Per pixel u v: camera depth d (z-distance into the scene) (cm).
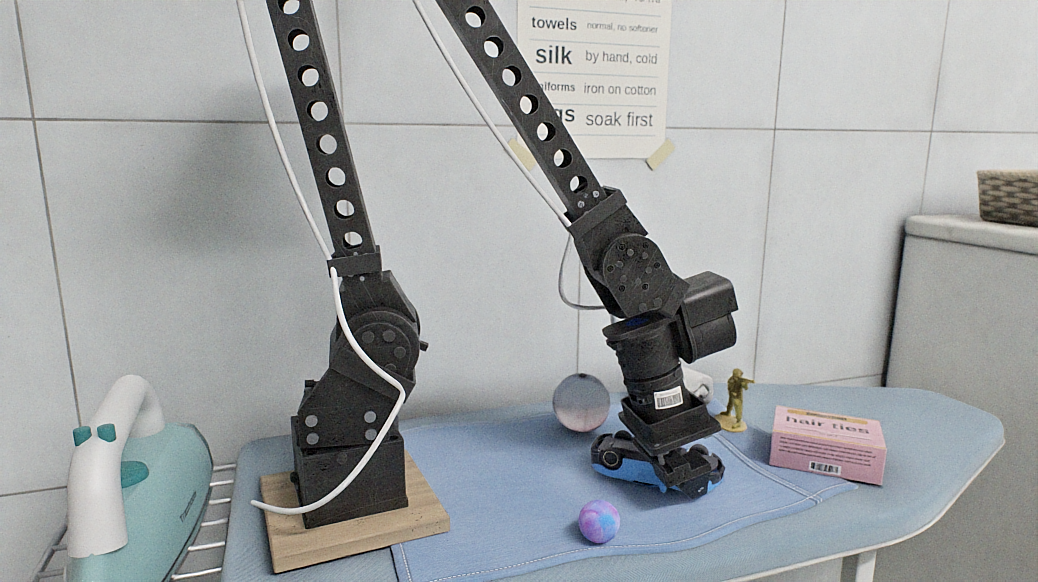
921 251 105.6
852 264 107.4
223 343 78.4
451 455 75.1
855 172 103.7
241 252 76.9
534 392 93.3
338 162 55.1
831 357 110.1
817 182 101.7
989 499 97.8
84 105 68.9
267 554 57.4
